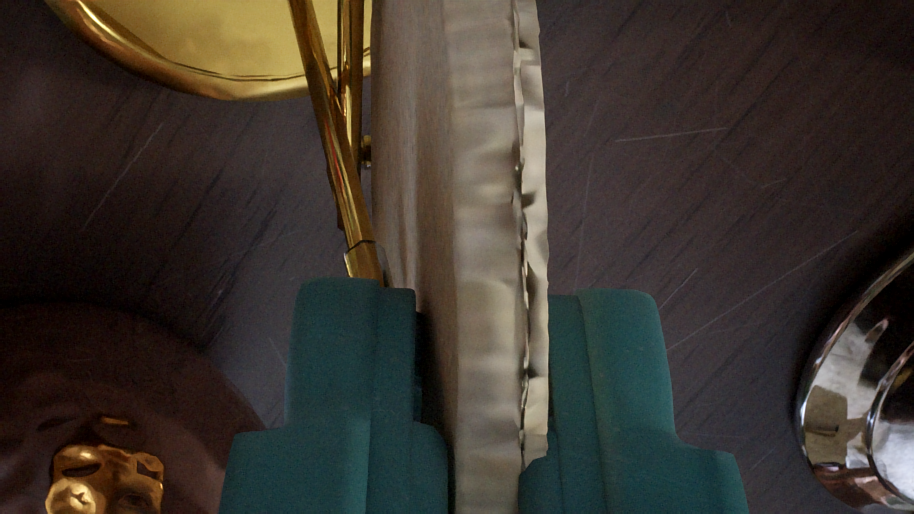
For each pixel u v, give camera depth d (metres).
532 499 0.125
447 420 0.136
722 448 0.353
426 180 0.147
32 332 0.267
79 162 0.268
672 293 0.318
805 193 0.307
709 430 0.348
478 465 0.129
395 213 0.183
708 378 0.337
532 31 0.126
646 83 0.281
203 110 0.266
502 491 0.130
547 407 0.127
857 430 0.342
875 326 0.325
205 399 0.265
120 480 0.239
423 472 0.126
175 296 0.291
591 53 0.275
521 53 0.126
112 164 0.269
